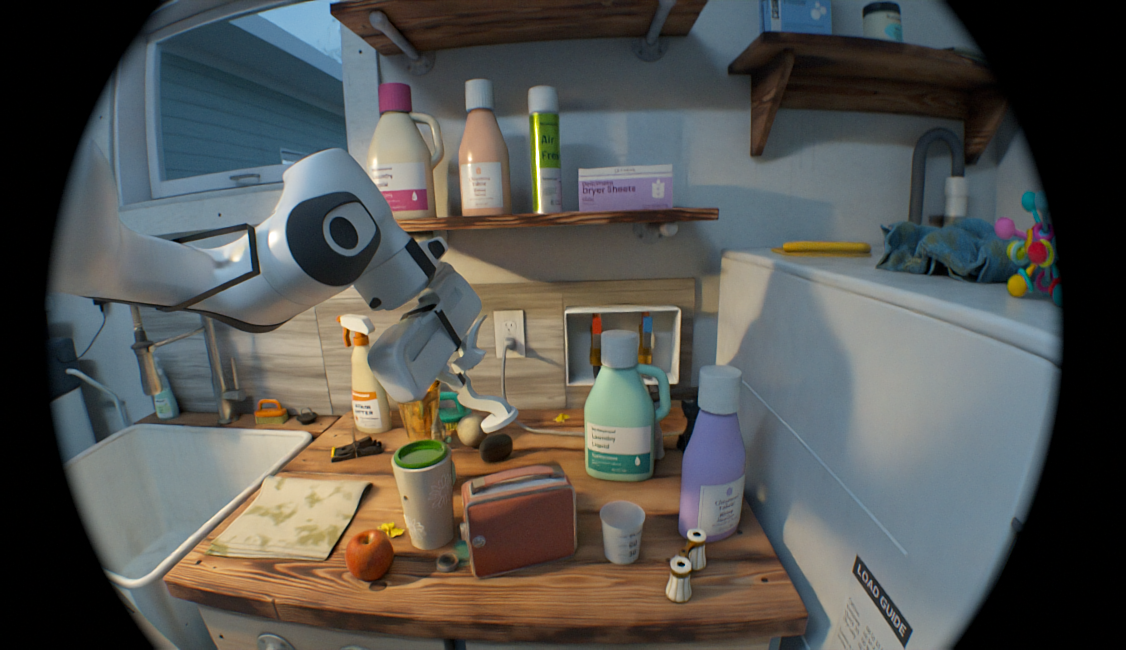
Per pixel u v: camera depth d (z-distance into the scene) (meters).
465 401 0.607
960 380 0.307
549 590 0.540
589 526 0.658
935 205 0.925
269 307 0.413
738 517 0.621
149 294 0.336
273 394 1.120
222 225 1.009
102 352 1.142
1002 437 0.261
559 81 0.916
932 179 0.912
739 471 0.594
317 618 0.515
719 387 0.563
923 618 0.321
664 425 0.972
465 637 0.505
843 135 0.905
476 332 0.575
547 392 1.075
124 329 1.118
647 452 0.755
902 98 0.859
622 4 0.732
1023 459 0.238
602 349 0.748
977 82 0.757
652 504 0.703
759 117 0.863
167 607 0.563
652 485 0.754
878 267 0.520
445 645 0.532
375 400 0.963
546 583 0.552
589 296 1.012
